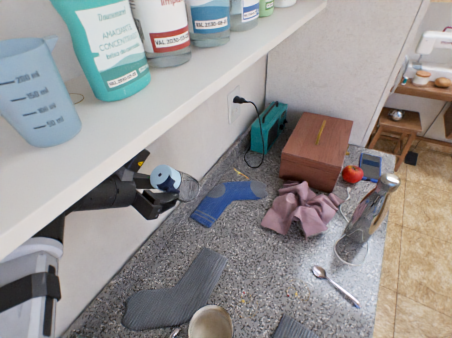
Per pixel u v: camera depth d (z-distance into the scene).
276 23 0.562
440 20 1.760
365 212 0.617
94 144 0.246
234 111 0.923
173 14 0.342
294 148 0.840
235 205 0.838
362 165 0.935
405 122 1.912
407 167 2.169
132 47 0.300
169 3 0.331
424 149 2.333
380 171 0.907
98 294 0.594
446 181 2.025
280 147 1.059
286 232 0.726
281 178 0.918
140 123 0.271
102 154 0.233
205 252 0.703
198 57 0.420
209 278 0.649
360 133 1.011
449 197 1.903
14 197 0.197
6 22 0.295
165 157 0.648
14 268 0.231
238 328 0.571
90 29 0.256
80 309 0.557
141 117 0.280
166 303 0.608
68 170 0.218
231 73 0.377
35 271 0.230
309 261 0.680
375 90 0.881
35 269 0.231
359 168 0.859
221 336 0.551
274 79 1.055
